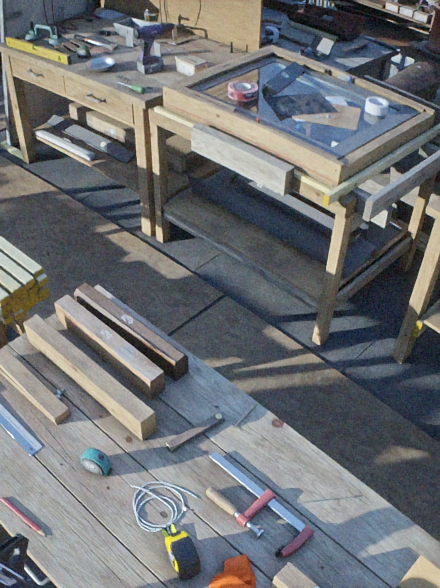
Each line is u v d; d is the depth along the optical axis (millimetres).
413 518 2414
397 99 2615
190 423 1675
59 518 1518
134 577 1427
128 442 1641
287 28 3317
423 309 2629
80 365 1691
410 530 1471
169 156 3461
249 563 1430
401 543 1453
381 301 3131
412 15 5145
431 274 2437
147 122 2901
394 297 3148
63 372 1784
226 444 1630
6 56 3355
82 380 1705
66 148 3686
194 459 1606
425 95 2987
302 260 2946
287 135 2382
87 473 1590
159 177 3080
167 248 3398
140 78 2917
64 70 3031
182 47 3157
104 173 3533
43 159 4003
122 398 1623
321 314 2820
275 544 1465
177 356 1700
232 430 1654
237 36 3082
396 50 3137
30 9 3320
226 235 3065
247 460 1600
